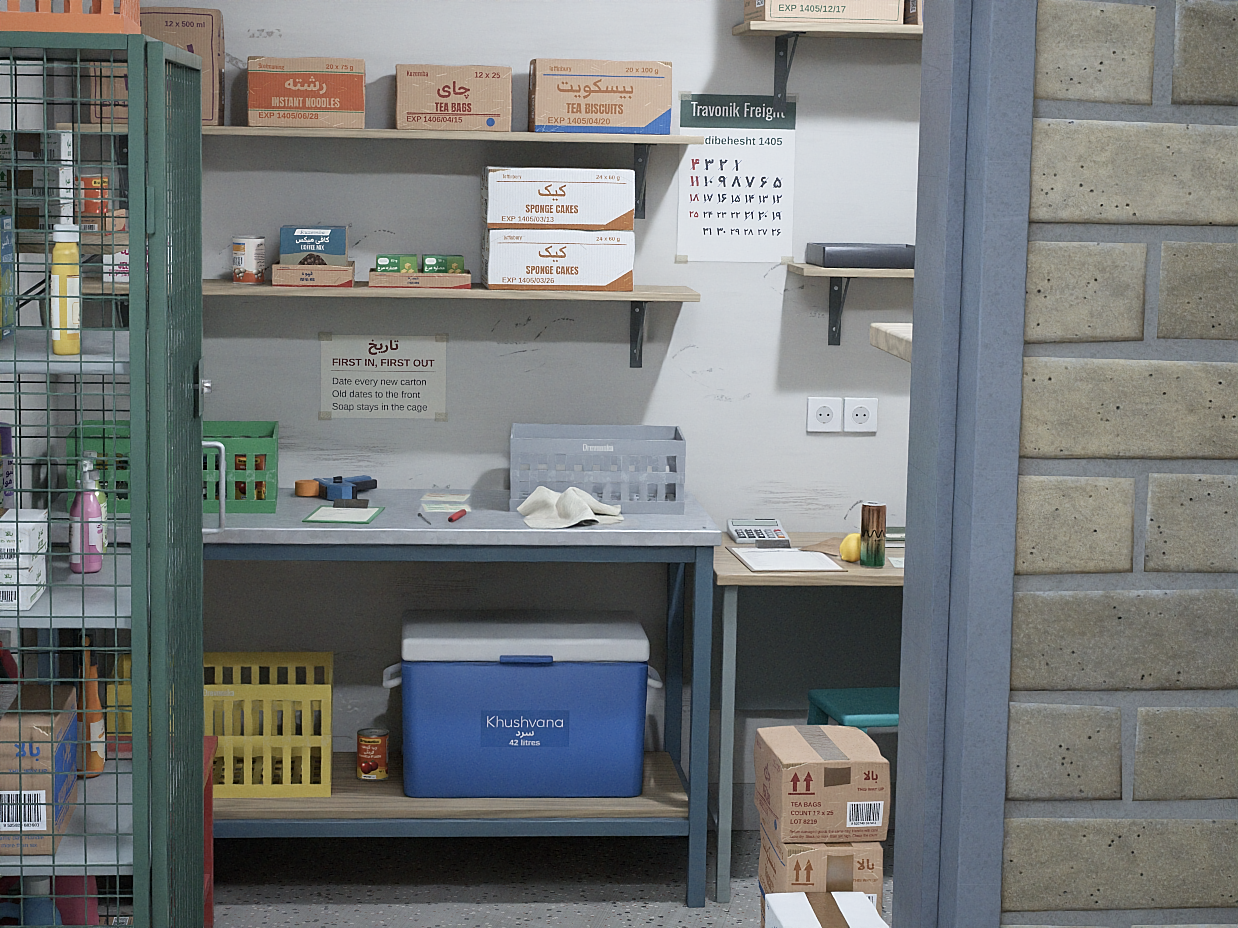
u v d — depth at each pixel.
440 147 5.866
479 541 5.356
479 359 5.940
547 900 5.554
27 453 5.421
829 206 5.961
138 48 3.722
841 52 5.914
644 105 5.678
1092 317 1.562
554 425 5.880
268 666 5.866
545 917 5.432
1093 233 1.558
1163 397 1.573
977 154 1.559
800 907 4.215
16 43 3.707
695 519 5.553
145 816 3.878
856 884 4.339
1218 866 1.619
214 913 5.415
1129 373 1.569
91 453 4.352
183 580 4.244
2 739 3.906
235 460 5.643
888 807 4.359
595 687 5.555
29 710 3.851
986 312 1.551
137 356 3.783
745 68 5.901
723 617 5.478
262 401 5.911
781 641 6.042
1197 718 1.604
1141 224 1.560
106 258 5.629
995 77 1.532
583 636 5.569
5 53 4.151
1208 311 1.569
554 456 5.594
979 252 1.551
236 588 5.965
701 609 5.432
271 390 5.909
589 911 5.481
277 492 5.739
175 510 4.494
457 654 5.518
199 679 4.536
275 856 5.852
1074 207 1.551
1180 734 1.605
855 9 5.598
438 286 5.655
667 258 5.945
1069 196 1.550
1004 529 1.570
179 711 4.223
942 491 1.617
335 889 5.605
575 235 5.638
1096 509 1.579
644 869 5.806
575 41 5.859
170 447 4.013
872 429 6.030
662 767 5.884
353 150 5.850
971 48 1.578
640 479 5.606
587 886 5.664
